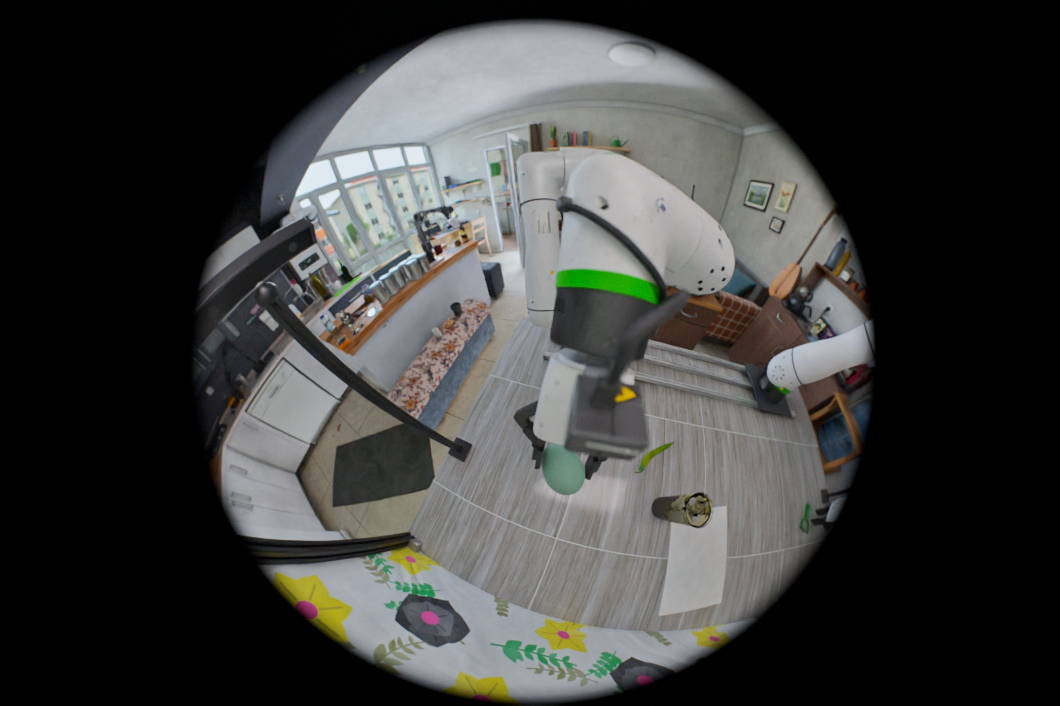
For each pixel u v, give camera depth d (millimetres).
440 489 434
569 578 274
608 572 271
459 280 1618
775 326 760
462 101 933
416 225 1074
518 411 227
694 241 116
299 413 1002
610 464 449
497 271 2168
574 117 1346
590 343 138
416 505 941
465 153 2055
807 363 211
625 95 819
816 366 183
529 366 689
